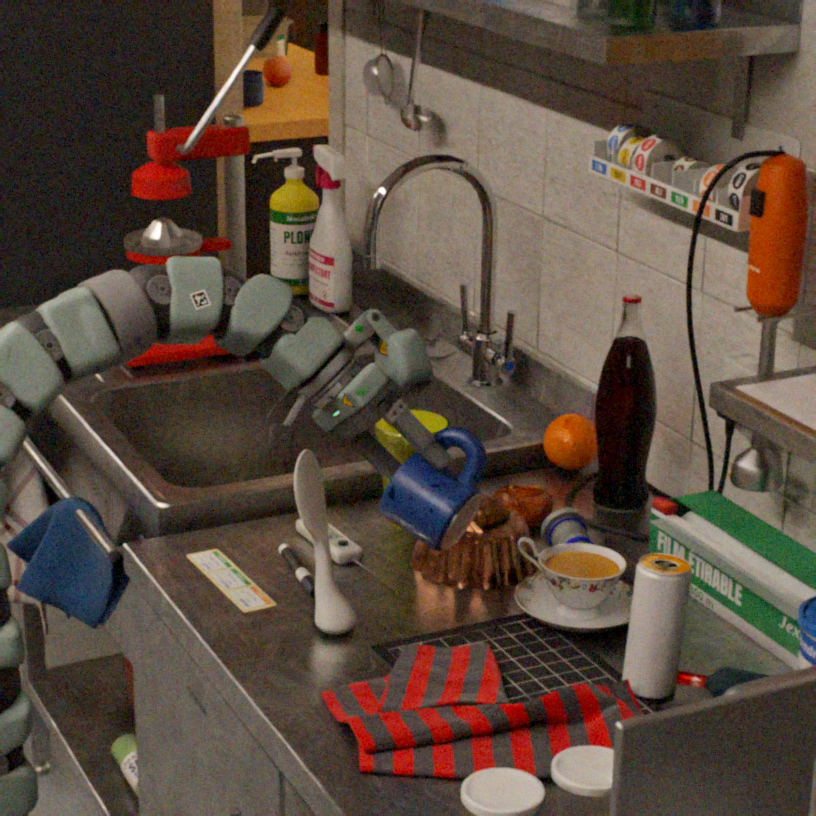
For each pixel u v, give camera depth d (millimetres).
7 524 2800
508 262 2813
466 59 2843
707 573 2156
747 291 2125
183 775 2231
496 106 2778
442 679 1971
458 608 2156
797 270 2097
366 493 2473
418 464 1963
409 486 1953
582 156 2575
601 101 2511
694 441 2422
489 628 2105
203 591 2188
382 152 3164
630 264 2503
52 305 1839
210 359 2895
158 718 2295
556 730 1885
